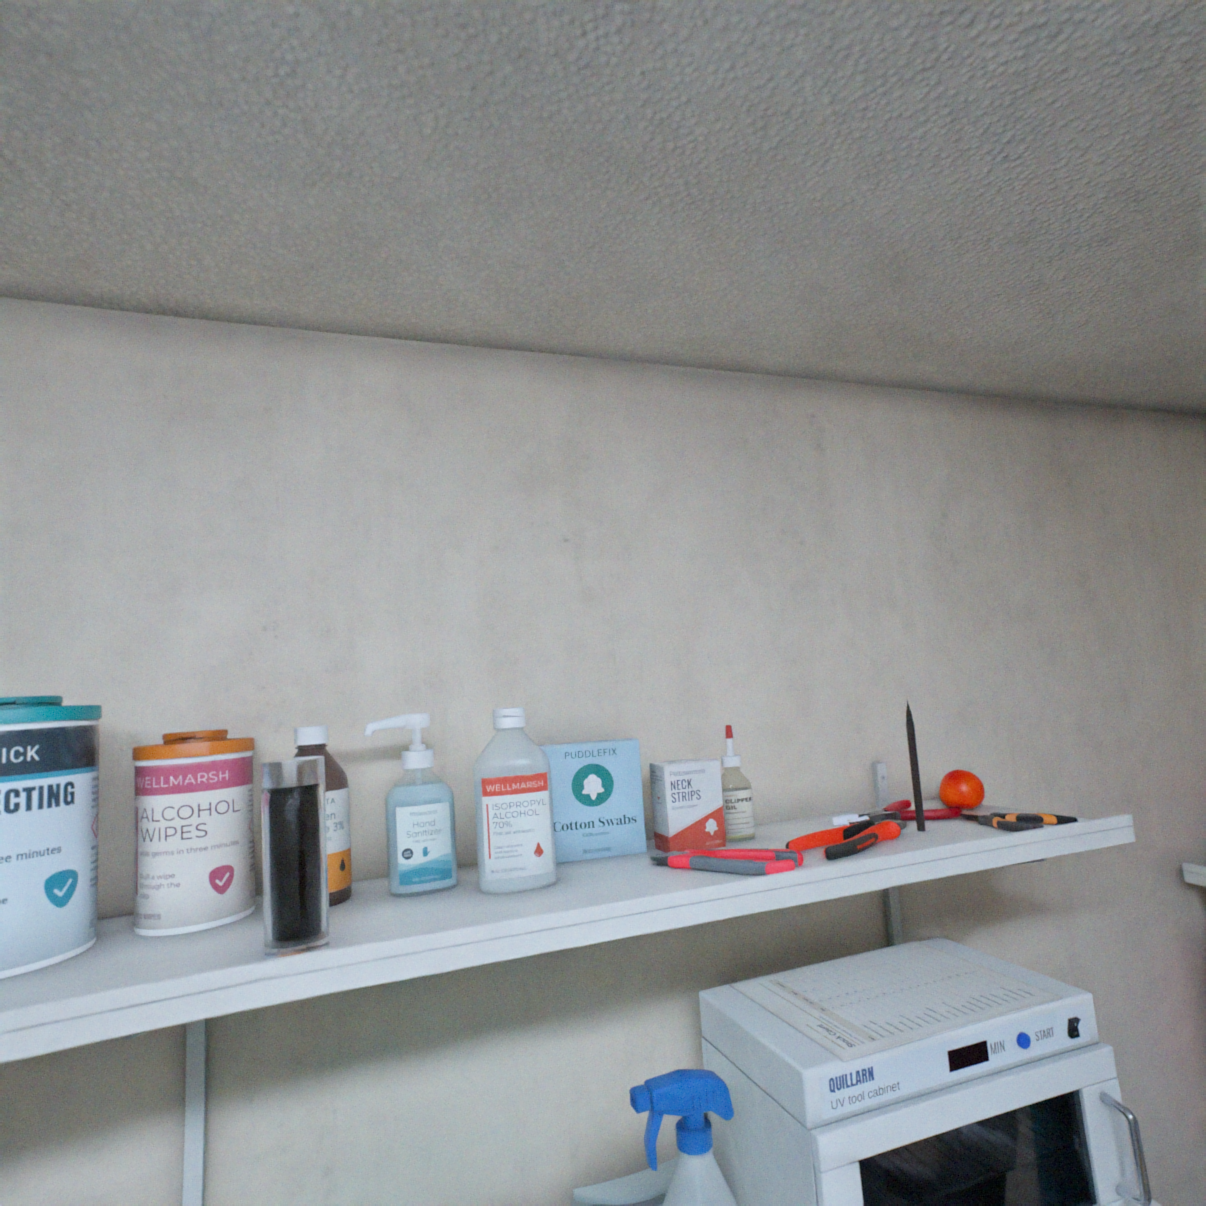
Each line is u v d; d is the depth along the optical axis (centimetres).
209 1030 77.4
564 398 99.0
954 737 114.6
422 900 72.5
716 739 100.8
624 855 86.7
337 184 64.7
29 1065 72.4
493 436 95.1
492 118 58.5
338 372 89.4
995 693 118.4
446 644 90.1
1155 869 125.8
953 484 120.4
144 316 83.0
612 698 96.5
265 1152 77.9
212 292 79.7
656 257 78.6
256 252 73.4
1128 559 132.4
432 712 88.6
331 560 86.7
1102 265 86.6
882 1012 79.8
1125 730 127.2
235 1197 76.7
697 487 104.3
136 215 67.3
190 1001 51.8
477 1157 84.7
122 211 66.7
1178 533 137.6
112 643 78.3
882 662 111.6
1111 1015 118.8
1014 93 60.0
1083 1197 81.7
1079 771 122.6
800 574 108.4
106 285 77.5
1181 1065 122.4
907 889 108.5
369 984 55.7
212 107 56.1
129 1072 74.8
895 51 55.1
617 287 84.0
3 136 58.3
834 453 113.0
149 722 78.6
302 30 50.4
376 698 86.6
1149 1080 119.7
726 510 105.4
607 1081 90.6
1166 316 100.8
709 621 102.5
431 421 92.6
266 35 50.6
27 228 68.5
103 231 69.2
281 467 86.0
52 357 79.6
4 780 60.1
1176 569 136.3
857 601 111.3
